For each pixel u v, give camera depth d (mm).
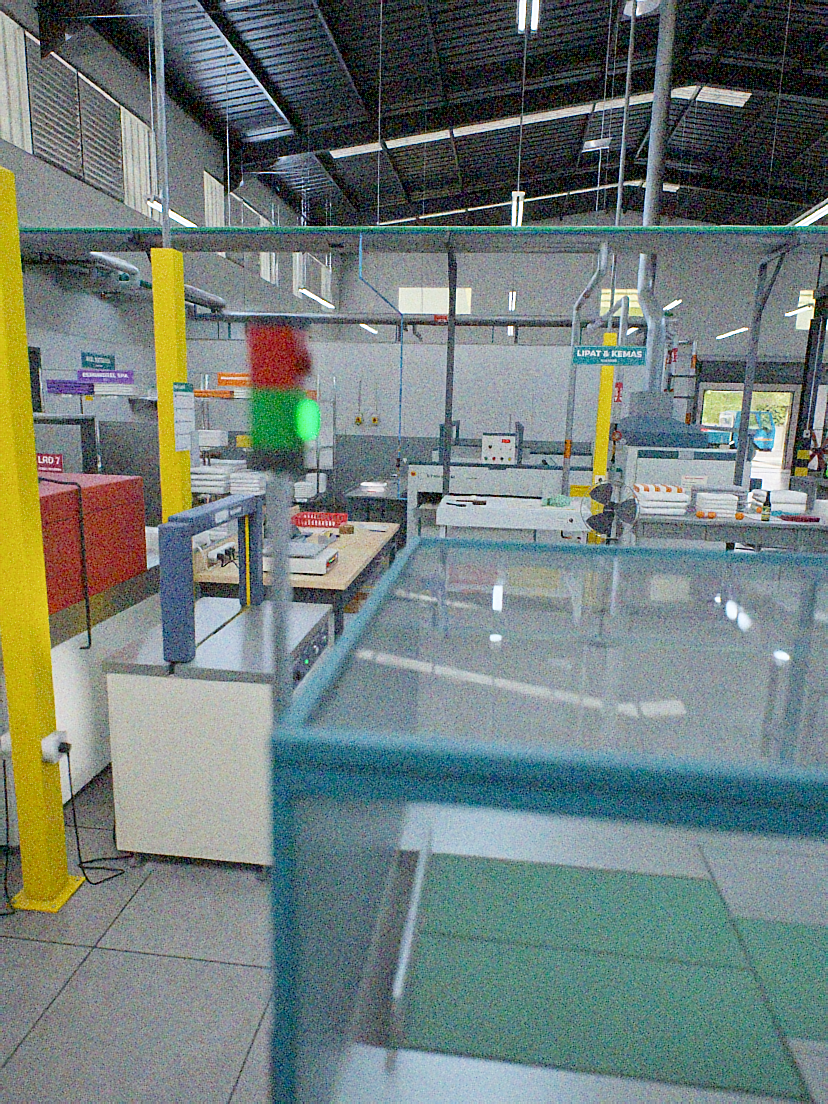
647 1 10330
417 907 1050
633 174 16786
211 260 12649
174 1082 1824
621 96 11949
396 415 11375
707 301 20974
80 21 7790
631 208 20589
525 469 8080
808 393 12417
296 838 589
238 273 13925
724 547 7757
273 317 546
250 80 10816
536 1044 908
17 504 2181
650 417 8849
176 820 2570
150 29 9199
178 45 9657
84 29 8669
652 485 6062
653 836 1359
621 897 1186
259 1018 2020
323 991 722
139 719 2510
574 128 14333
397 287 21939
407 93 11936
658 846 1328
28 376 2193
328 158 14307
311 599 3512
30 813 2389
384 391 11325
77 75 8668
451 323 6250
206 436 6088
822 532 5352
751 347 5997
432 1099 832
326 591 3495
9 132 7754
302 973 632
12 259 2097
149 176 10739
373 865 1010
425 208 17477
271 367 553
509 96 12128
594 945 1078
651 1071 875
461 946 1069
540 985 1001
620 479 7844
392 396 11325
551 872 1245
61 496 2771
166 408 3221
